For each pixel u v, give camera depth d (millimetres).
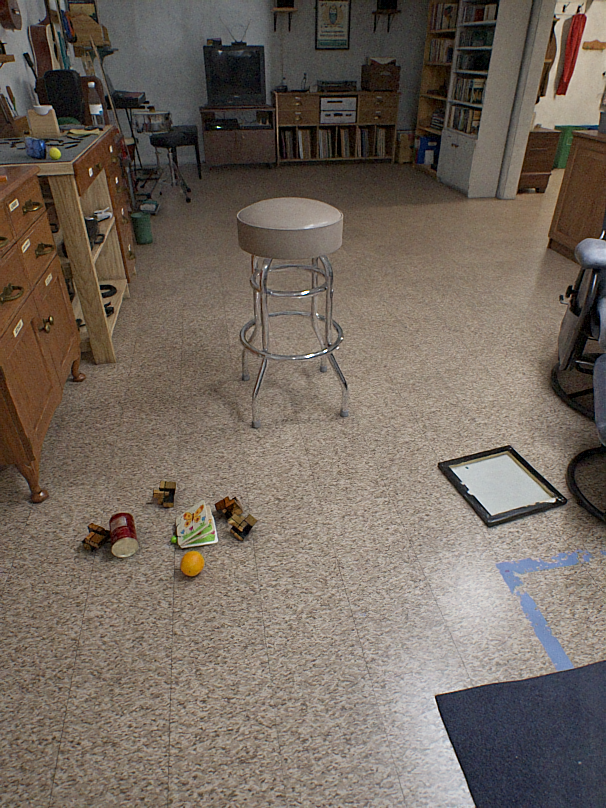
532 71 4422
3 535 1545
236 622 1314
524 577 1425
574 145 3378
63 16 3767
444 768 1042
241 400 2143
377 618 1323
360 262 3525
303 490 1708
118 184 2876
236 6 5753
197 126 6360
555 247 3731
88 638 1275
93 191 2666
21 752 1062
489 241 3924
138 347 2522
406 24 6133
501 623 1310
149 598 1370
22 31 3112
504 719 1114
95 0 4270
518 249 3770
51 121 2384
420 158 6144
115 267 2904
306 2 5844
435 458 1842
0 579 1416
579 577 1424
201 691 1170
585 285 1979
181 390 2205
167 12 5674
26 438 1514
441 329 2687
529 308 2909
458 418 2041
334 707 1142
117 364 2386
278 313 2142
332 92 6026
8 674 1198
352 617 1326
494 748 1067
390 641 1271
